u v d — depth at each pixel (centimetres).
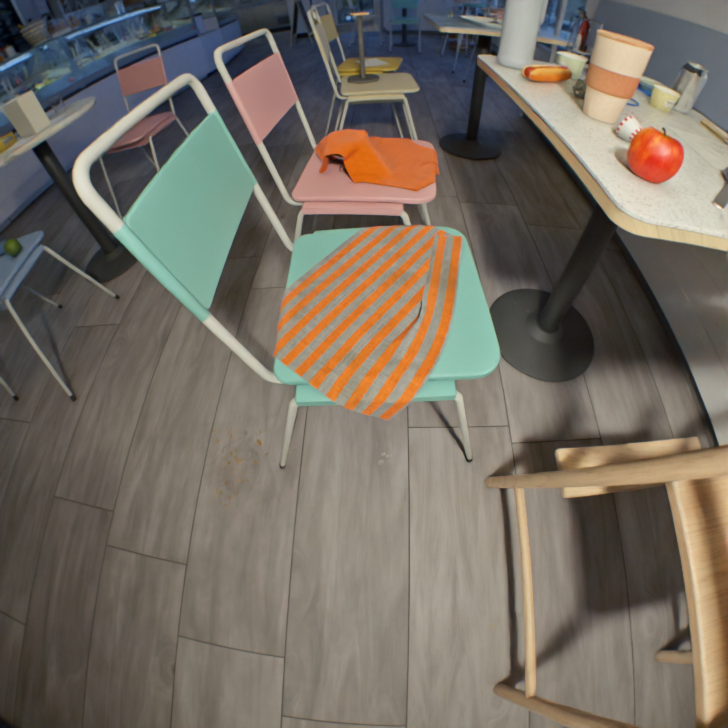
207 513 84.5
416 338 53.7
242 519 83.6
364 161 78.4
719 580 23.4
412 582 73.7
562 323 107.6
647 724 46.1
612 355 103.0
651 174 29.4
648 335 106.4
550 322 99.5
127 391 106.5
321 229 144.5
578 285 83.8
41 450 95.1
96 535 80.3
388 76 141.1
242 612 70.8
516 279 122.9
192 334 117.8
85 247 160.1
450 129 201.2
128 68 126.3
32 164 201.9
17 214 207.8
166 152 220.8
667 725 44.6
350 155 76.3
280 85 74.4
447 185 160.0
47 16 285.5
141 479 89.8
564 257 129.0
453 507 82.8
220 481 89.3
